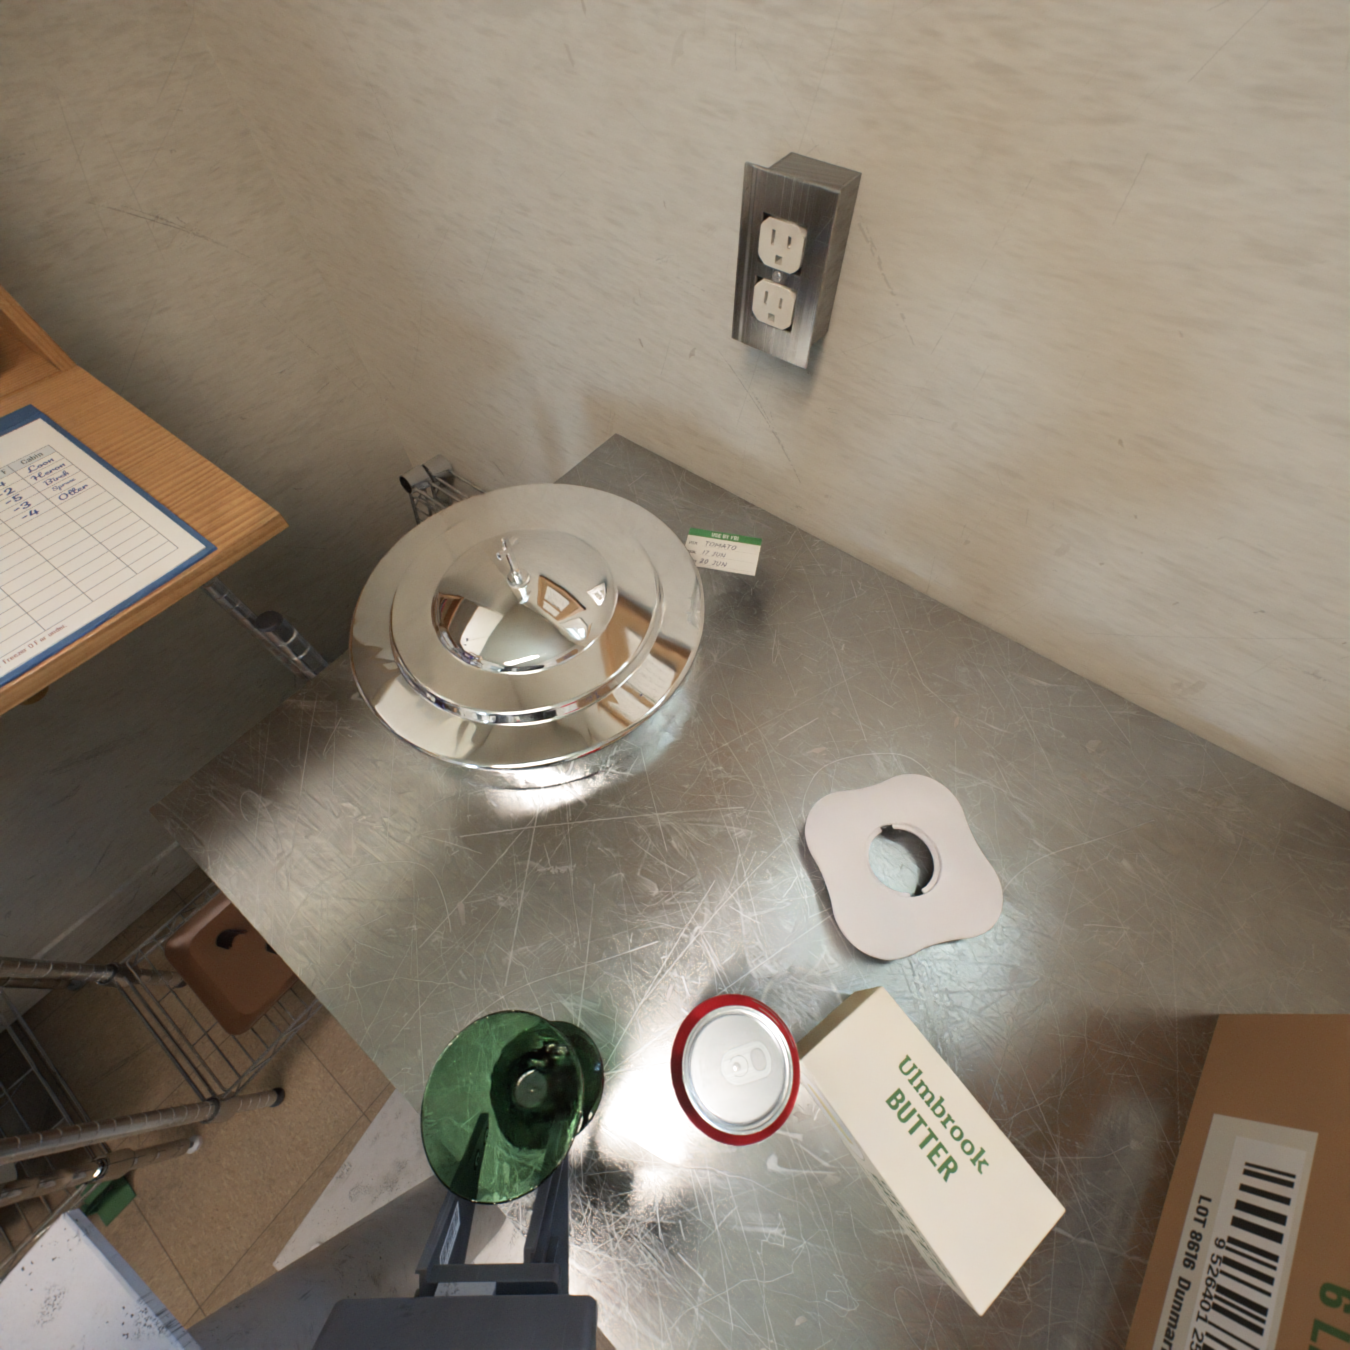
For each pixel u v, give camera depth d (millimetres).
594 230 560
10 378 666
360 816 493
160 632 1027
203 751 1217
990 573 553
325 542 1176
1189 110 303
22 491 576
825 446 568
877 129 379
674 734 524
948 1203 317
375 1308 237
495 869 470
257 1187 1081
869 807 466
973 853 449
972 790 494
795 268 422
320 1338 228
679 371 615
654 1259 359
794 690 543
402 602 528
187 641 1070
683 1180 376
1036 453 454
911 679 546
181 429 895
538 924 450
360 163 698
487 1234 933
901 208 399
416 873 470
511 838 482
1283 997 420
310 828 489
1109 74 310
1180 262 339
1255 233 316
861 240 427
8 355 686
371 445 1142
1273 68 282
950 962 432
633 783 503
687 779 504
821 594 595
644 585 532
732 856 472
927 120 362
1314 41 271
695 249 510
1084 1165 377
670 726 528
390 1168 1077
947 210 385
